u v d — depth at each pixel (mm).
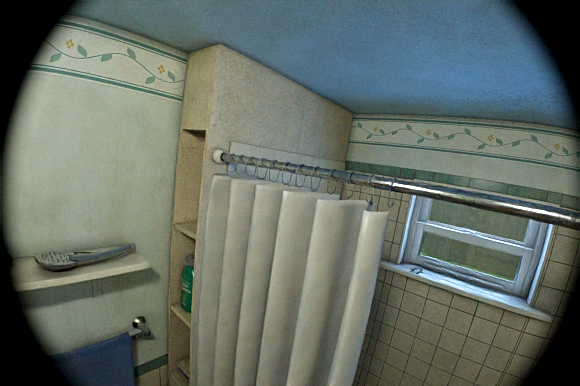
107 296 747
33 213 560
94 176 667
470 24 418
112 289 757
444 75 677
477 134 1032
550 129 858
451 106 944
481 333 1021
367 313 478
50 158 573
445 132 1112
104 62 623
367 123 1339
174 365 974
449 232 1185
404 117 1222
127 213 759
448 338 1107
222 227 713
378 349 1318
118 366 722
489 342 998
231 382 729
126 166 731
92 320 717
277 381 614
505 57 495
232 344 702
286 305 574
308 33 581
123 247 665
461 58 558
